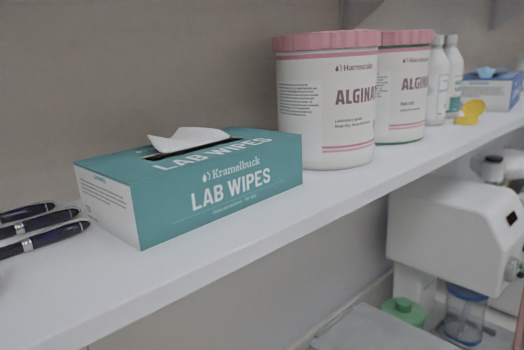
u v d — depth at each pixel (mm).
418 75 593
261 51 603
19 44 391
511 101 856
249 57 590
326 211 391
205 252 315
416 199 811
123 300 258
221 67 559
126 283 278
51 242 344
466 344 863
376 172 490
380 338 715
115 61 457
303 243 759
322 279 829
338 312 885
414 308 818
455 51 773
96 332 248
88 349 499
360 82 478
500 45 1283
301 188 449
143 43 476
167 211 334
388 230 882
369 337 719
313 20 667
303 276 780
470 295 825
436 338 707
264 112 632
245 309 683
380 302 1016
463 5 1042
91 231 368
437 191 827
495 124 726
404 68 582
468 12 1071
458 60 770
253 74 601
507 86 824
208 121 562
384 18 807
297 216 373
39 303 261
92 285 278
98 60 445
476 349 862
